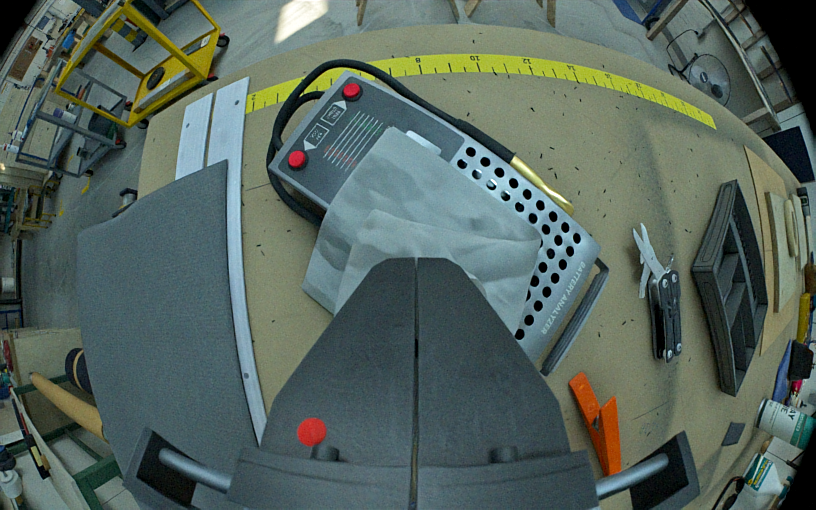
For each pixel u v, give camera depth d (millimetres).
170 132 216
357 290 90
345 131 155
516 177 147
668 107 167
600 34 965
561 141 184
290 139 159
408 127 152
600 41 969
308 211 191
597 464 183
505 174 148
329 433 55
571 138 183
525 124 186
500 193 148
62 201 1390
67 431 652
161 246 211
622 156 178
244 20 1162
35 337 622
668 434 173
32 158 892
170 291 209
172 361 212
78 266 224
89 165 1135
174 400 213
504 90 187
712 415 162
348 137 155
